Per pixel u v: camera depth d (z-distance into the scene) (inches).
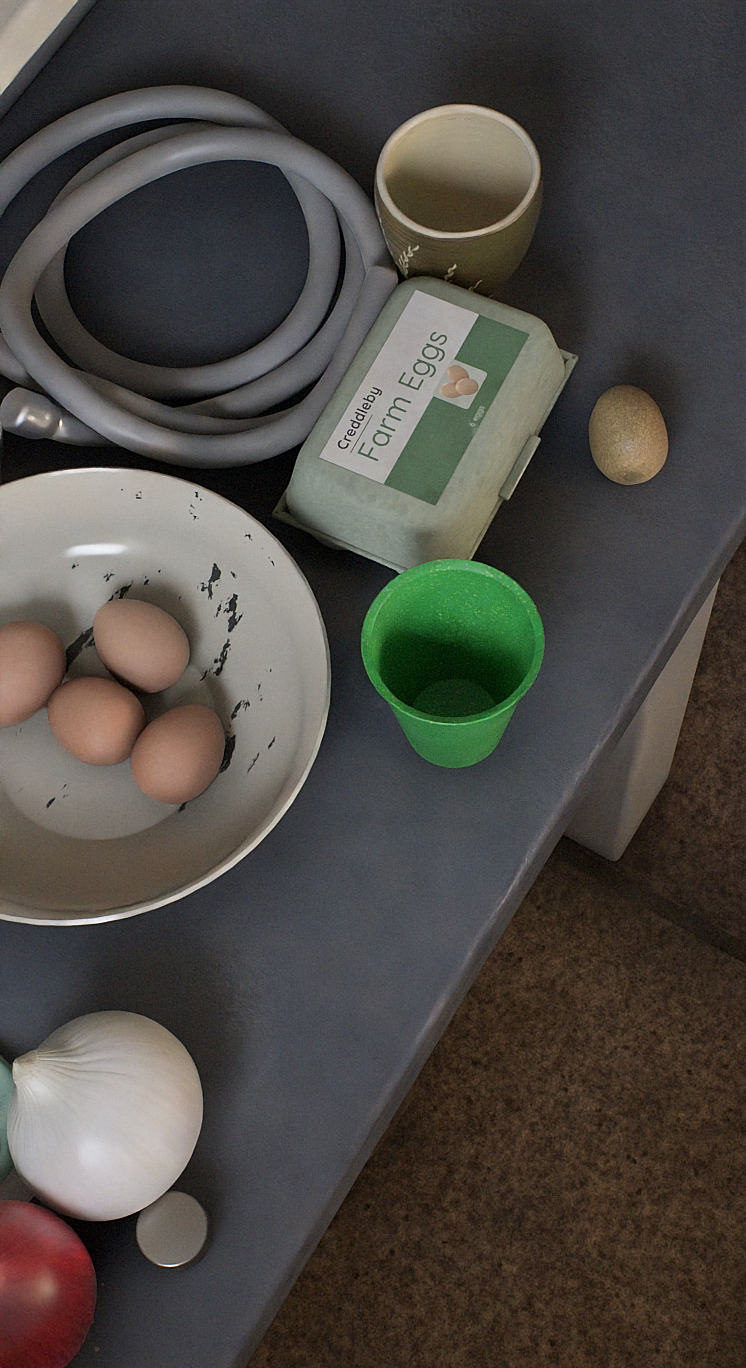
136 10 47.04
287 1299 67.63
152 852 37.83
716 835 73.49
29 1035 37.12
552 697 39.36
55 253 43.15
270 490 41.63
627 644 39.75
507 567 40.59
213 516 38.77
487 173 42.56
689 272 43.28
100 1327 34.97
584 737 38.97
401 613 36.69
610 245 43.68
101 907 36.72
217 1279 35.18
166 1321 34.95
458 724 34.78
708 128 44.80
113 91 46.12
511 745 38.98
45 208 44.88
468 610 37.19
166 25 46.82
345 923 37.67
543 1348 66.61
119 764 38.96
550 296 43.23
